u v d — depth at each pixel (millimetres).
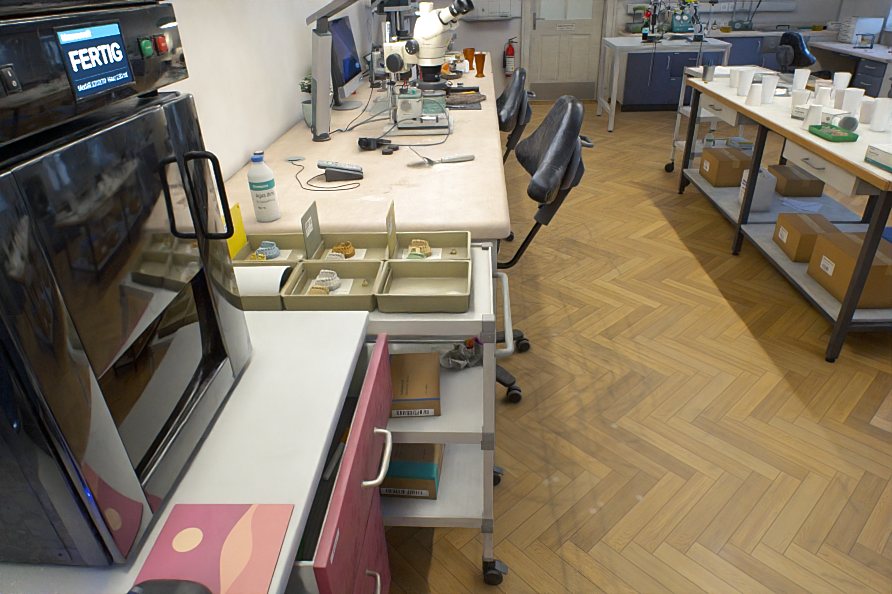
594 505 1914
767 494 1921
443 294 1261
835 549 1725
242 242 1560
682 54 6762
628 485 1983
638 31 6793
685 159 4368
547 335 2822
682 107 4726
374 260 1425
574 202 4423
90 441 613
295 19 2824
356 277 1441
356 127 2712
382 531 1475
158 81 747
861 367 2504
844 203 4229
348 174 1988
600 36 7487
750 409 2296
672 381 2473
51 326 558
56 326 565
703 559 1719
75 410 591
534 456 2120
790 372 2494
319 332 1143
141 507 705
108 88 644
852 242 2636
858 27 6198
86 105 608
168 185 774
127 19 678
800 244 2908
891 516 1818
